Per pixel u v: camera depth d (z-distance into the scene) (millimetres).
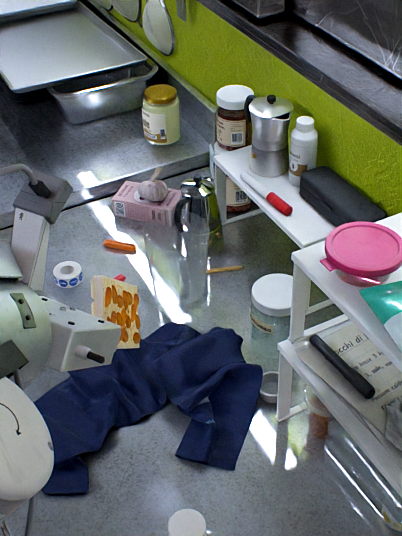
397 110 523
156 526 1055
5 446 479
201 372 1238
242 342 1316
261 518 1060
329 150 1348
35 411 531
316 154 1349
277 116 1328
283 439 1160
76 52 1907
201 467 1126
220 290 1419
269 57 1430
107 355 728
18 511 1079
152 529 1052
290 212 1312
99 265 1483
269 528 1048
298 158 1338
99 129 1811
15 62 1879
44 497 1095
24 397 531
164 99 1674
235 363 1256
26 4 2165
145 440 1166
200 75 1728
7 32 2060
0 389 514
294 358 1064
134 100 1845
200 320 1360
